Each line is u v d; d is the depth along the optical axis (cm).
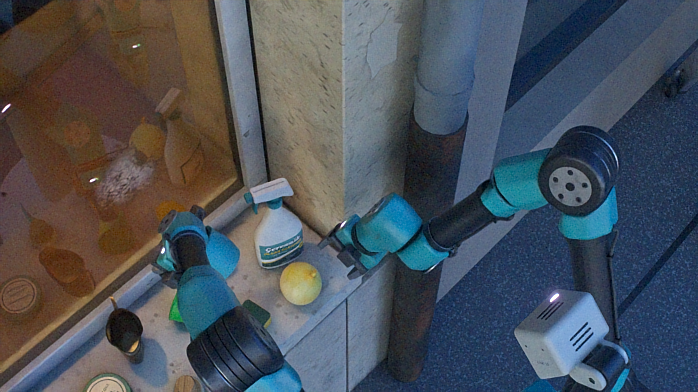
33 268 289.3
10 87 328.6
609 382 105.5
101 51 333.7
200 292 134.7
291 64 162.6
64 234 296.3
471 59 155.2
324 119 166.6
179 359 186.0
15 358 179.7
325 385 245.2
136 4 278.2
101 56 337.5
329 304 193.7
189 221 157.4
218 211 199.1
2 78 322.7
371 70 156.9
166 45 280.9
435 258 160.4
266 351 126.1
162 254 169.6
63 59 338.3
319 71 156.4
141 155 313.8
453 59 152.5
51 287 285.6
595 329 108.7
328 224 196.8
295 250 195.3
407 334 242.2
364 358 257.5
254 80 176.6
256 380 128.1
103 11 304.9
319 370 233.1
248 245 200.8
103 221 299.1
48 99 327.6
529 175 140.7
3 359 271.7
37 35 323.4
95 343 187.8
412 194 188.9
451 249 161.0
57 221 299.1
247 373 126.4
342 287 195.3
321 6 142.4
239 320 126.9
